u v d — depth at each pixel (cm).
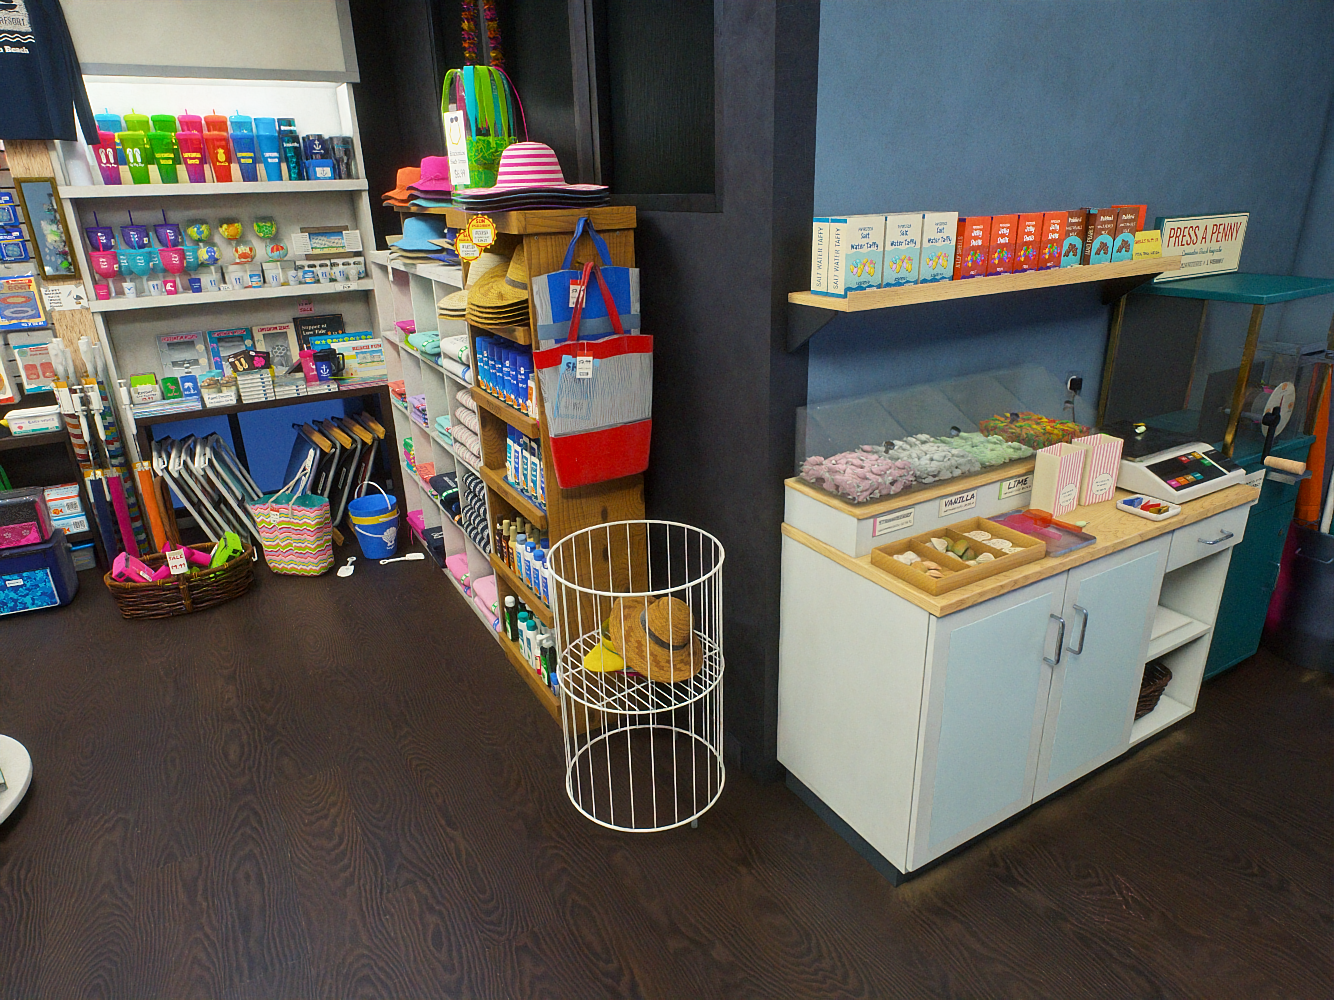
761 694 237.1
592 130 257.9
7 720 290.1
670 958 194.0
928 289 191.3
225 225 411.1
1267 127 277.3
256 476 468.5
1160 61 240.8
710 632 256.2
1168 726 264.6
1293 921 198.8
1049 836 226.4
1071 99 227.1
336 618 352.9
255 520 417.7
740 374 213.8
